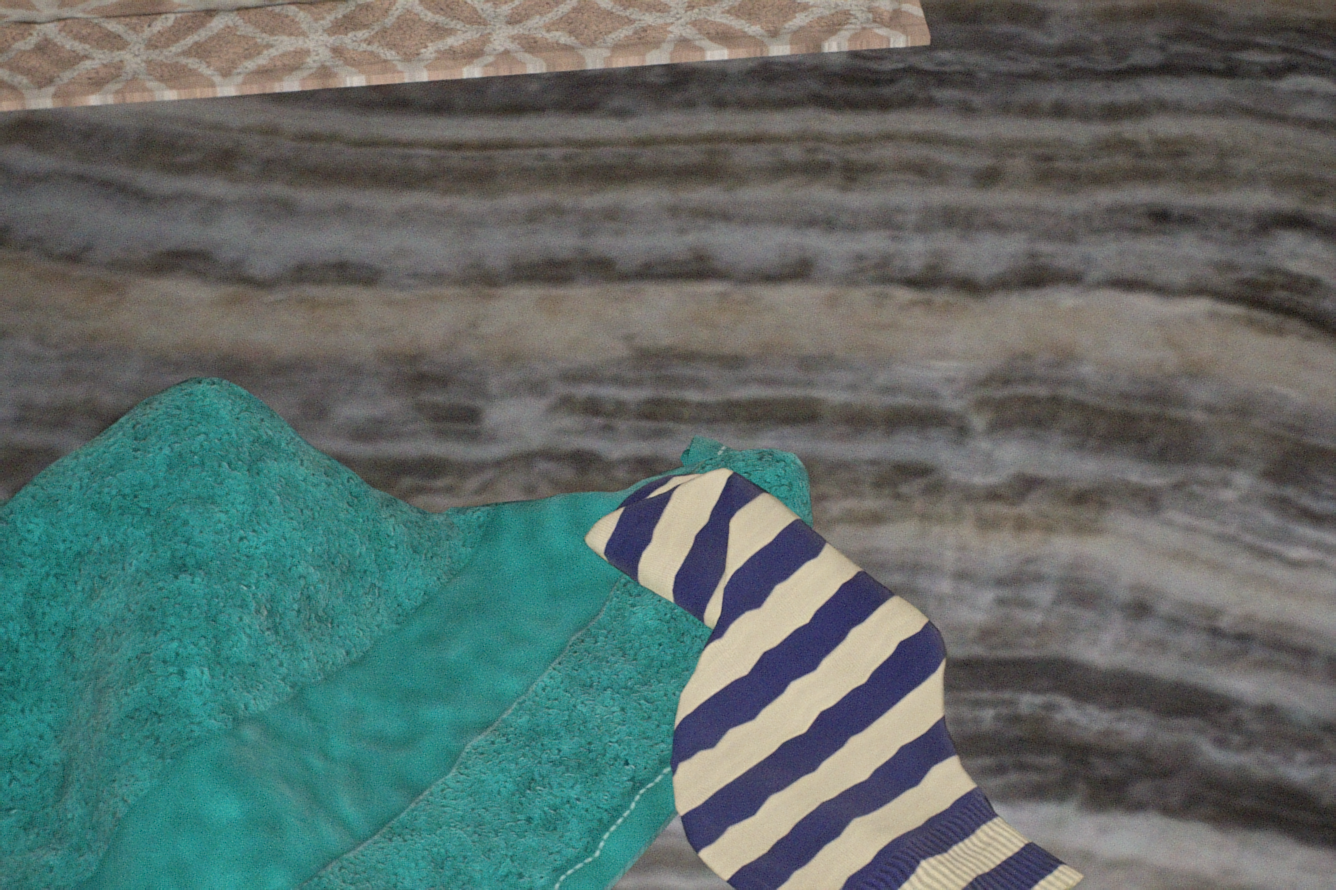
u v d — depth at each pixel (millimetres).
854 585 760
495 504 796
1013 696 756
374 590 760
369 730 735
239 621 721
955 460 827
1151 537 802
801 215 919
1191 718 749
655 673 751
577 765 728
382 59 984
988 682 760
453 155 946
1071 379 854
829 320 877
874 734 742
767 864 709
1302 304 880
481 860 706
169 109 969
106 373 863
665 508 769
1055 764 737
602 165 941
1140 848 715
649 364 862
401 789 722
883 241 908
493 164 942
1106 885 706
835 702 747
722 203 924
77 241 913
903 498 815
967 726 748
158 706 701
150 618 714
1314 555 795
